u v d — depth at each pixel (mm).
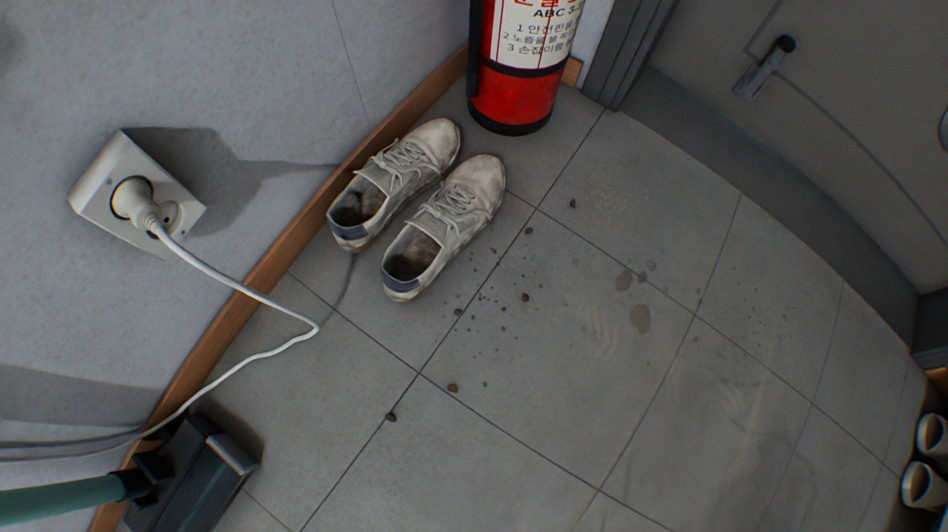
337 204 527
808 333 541
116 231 246
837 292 564
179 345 430
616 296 560
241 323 526
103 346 309
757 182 627
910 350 523
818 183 613
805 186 631
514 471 483
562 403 512
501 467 485
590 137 646
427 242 558
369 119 540
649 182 621
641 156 637
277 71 343
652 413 506
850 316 549
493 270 569
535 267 572
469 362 529
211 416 493
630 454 489
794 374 519
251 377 514
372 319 545
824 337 538
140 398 398
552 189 612
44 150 175
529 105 568
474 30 448
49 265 217
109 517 395
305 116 421
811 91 489
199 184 338
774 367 524
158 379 418
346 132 511
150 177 253
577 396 515
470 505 468
